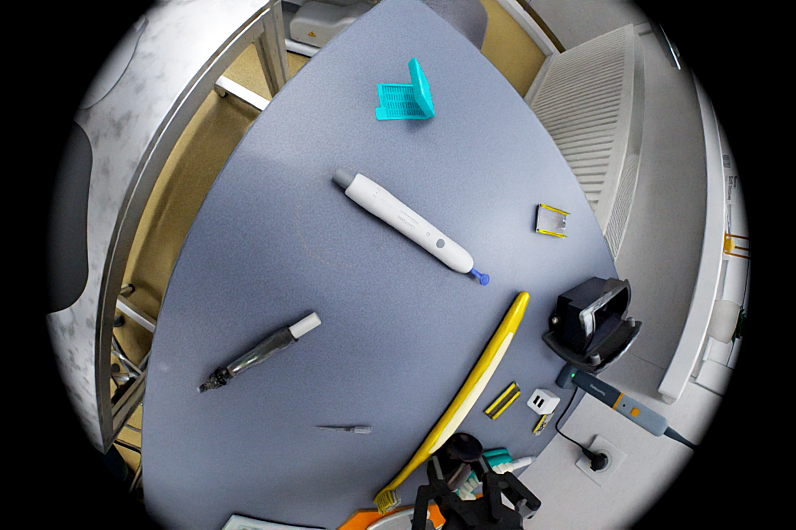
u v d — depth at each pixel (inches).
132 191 6.79
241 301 5.37
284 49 11.45
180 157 23.95
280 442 6.47
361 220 6.04
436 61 5.72
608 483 8.72
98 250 6.05
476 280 7.67
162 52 5.23
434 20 5.34
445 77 5.93
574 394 13.52
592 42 25.22
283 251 5.53
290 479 6.93
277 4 7.14
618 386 12.92
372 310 6.63
